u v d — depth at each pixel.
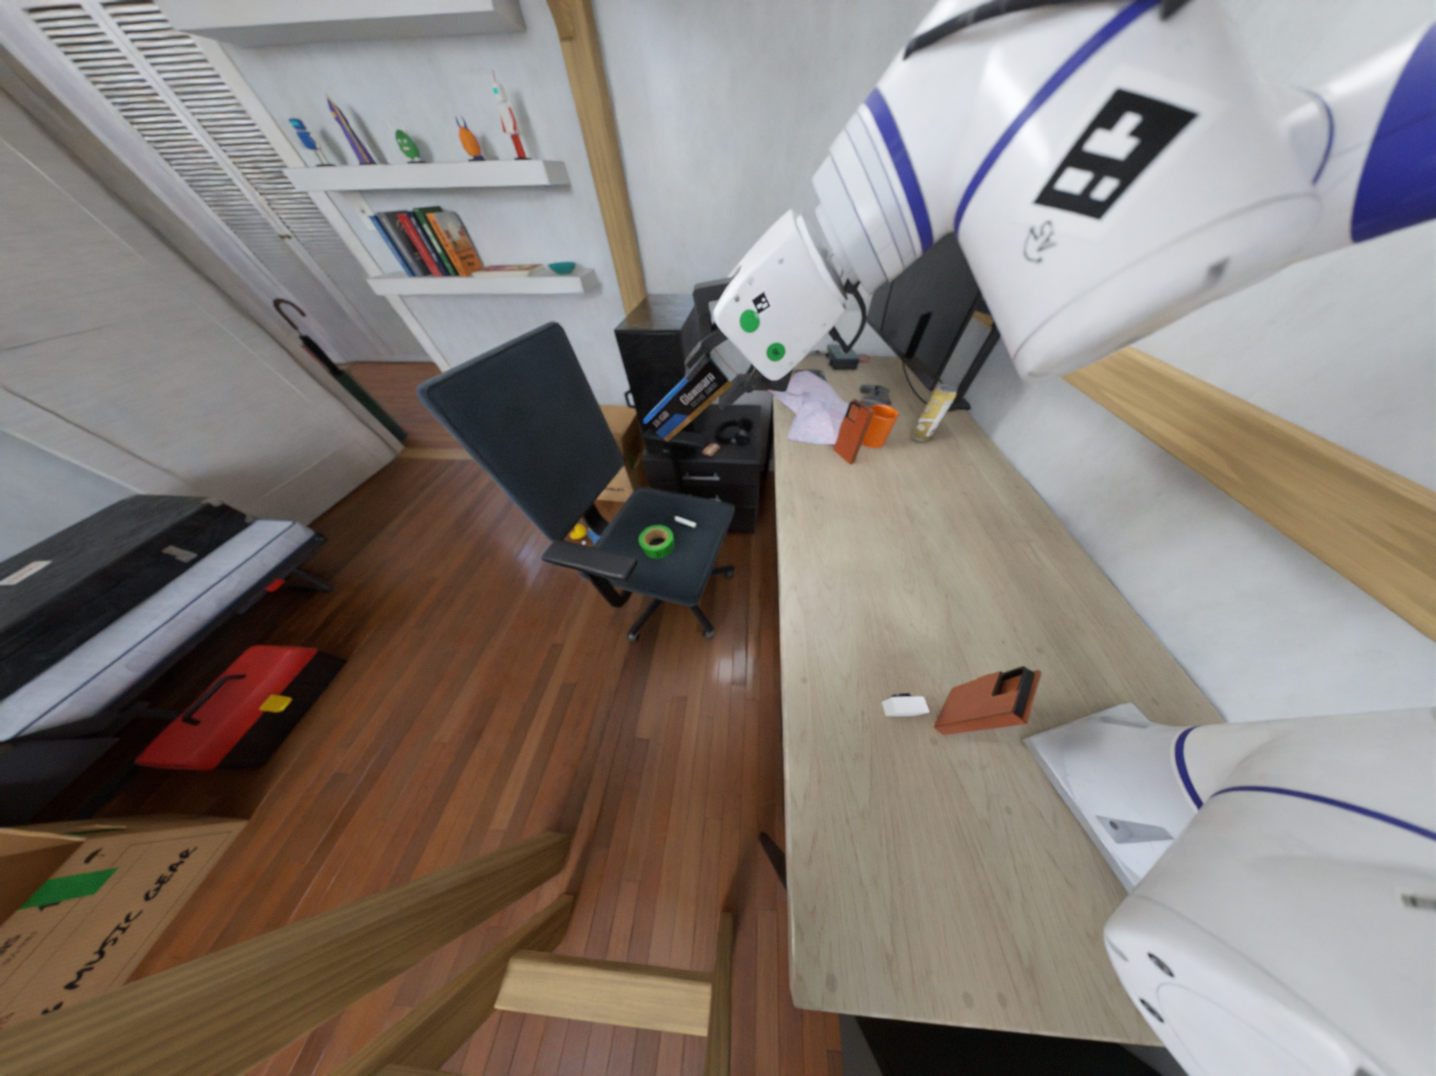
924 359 0.770
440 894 0.494
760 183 1.008
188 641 1.008
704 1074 0.380
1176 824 0.299
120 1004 0.253
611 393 1.652
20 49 1.792
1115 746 0.362
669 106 0.896
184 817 0.896
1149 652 0.505
